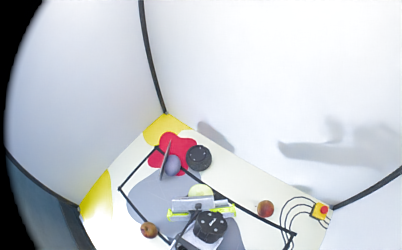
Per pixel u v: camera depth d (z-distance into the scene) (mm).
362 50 200
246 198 638
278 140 529
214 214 275
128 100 624
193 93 621
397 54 143
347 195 495
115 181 591
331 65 268
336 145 394
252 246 499
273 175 708
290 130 467
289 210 607
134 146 740
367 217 323
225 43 380
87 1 164
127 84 576
